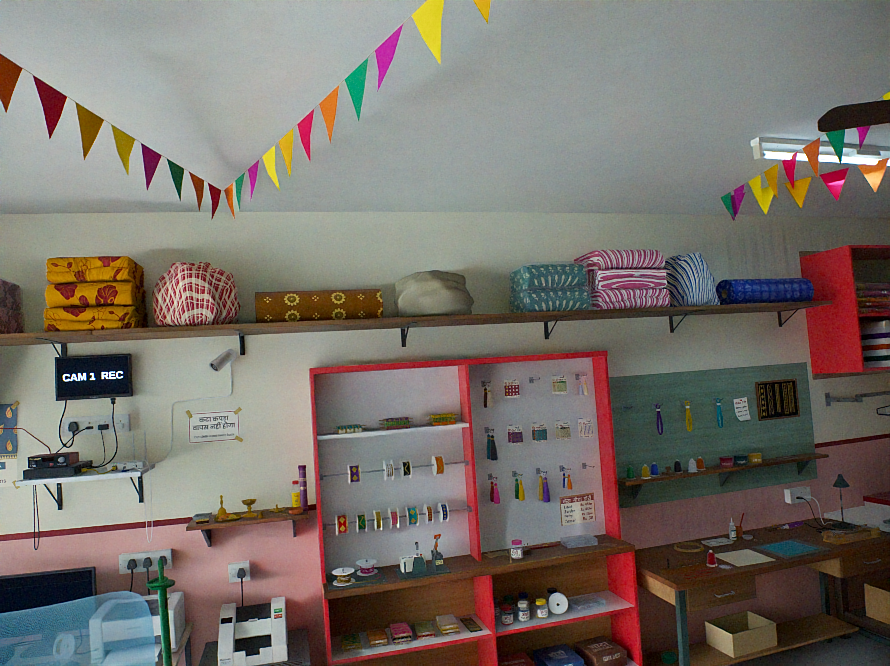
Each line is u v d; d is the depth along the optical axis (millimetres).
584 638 3333
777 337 3839
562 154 2572
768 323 3831
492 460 3277
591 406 3450
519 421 3335
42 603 2574
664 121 2278
